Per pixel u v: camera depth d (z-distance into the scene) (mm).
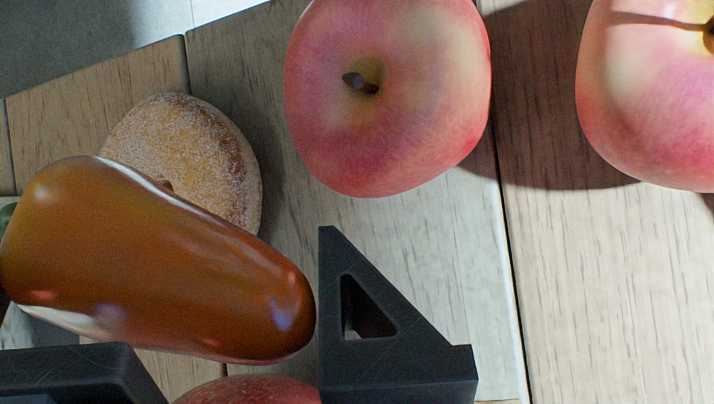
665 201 182
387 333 128
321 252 137
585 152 192
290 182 245
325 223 238
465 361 115
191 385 275
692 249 180
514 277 212
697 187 141
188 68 269
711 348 178
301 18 166
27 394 89
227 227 136
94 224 132
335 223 236
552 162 197
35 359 91
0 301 147
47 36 1535
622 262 189
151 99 248
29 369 89
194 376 274
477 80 165
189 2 1312
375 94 167
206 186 230
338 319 123
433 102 155
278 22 245
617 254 189
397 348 117
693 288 180
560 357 199
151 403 101
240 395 190
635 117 132
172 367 280
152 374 286
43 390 88
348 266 134
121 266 128
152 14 1363
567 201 196
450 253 215
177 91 271
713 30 133
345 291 137
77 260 130
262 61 249
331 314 124
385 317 124
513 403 206
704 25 133
